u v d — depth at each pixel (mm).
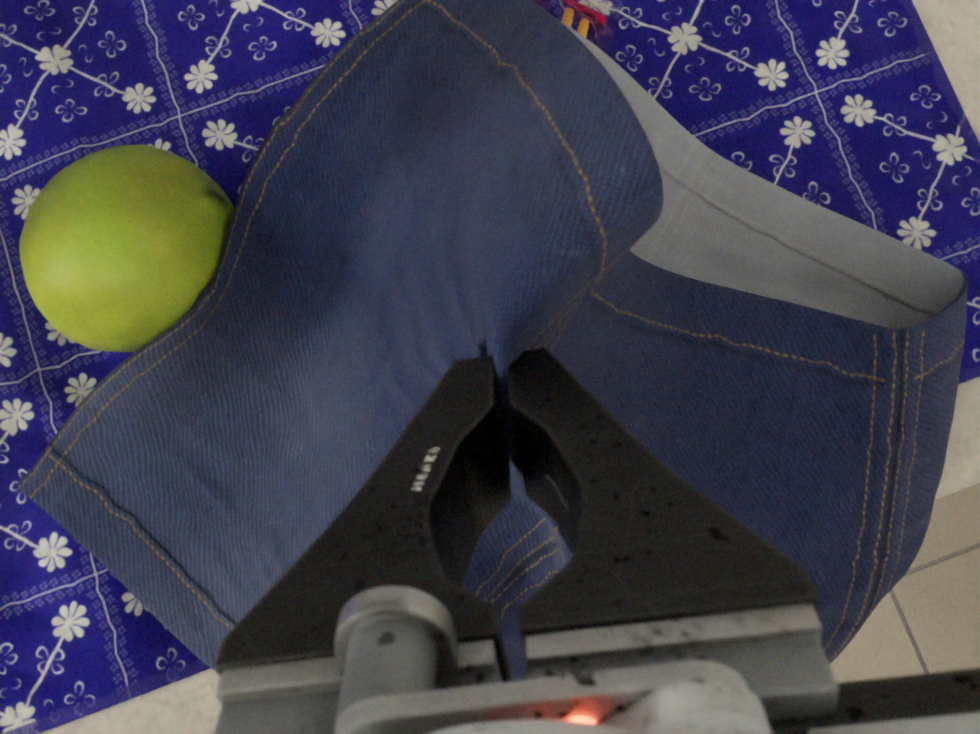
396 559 129
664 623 111
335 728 97
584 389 161
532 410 158
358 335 265
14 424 294
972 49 313
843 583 274
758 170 305
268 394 285
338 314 272
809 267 296
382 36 245
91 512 282
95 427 277
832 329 258
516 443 169
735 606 110
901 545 272
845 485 264
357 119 249
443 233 212
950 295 277
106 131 311
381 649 101
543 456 158
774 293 295
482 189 195
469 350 192
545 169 176
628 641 109
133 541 283
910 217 301
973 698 102
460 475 154
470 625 115
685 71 312
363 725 92
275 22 318
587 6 317
